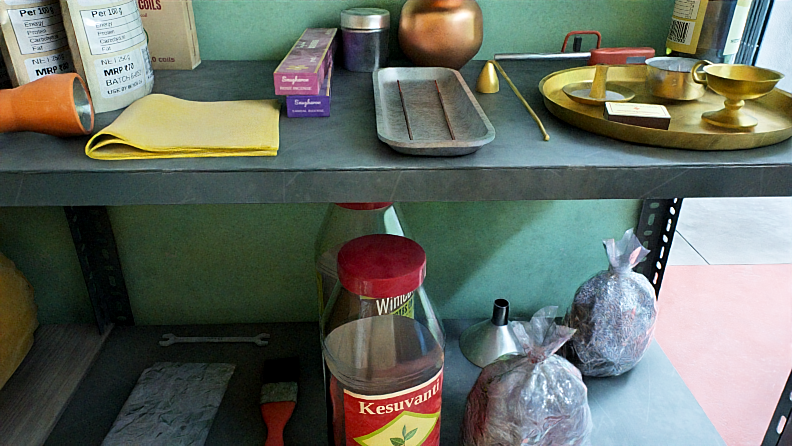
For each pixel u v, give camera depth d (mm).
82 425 809
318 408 836
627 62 763
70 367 895
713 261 1350
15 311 811
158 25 725
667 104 627
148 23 724
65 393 848
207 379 887
